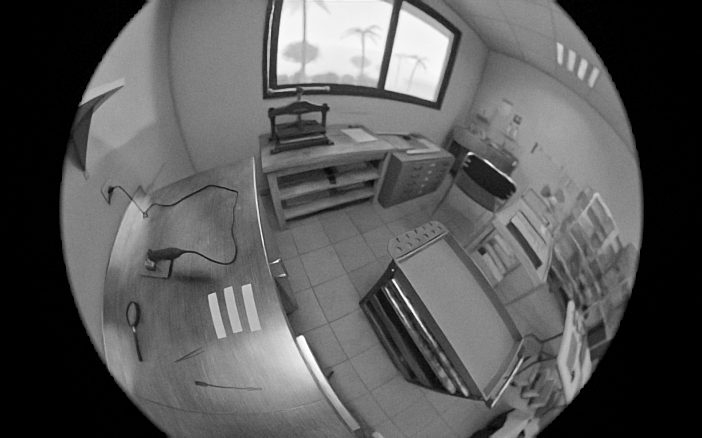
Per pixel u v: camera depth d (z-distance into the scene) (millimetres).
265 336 246
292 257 1309
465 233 1768
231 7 317
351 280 1247
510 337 356
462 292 533
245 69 799
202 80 651
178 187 476
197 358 150
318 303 1082
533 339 701
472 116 2329
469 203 2235
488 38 983
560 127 872
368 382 702
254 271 341
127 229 238
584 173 657
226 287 294
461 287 549
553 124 976
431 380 513
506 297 1159
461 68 1549
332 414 147
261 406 128
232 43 577
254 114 1115
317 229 1545
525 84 1117
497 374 242
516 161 1836
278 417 119
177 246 317
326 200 1586
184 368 113
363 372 756
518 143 1711
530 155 1569
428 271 595
